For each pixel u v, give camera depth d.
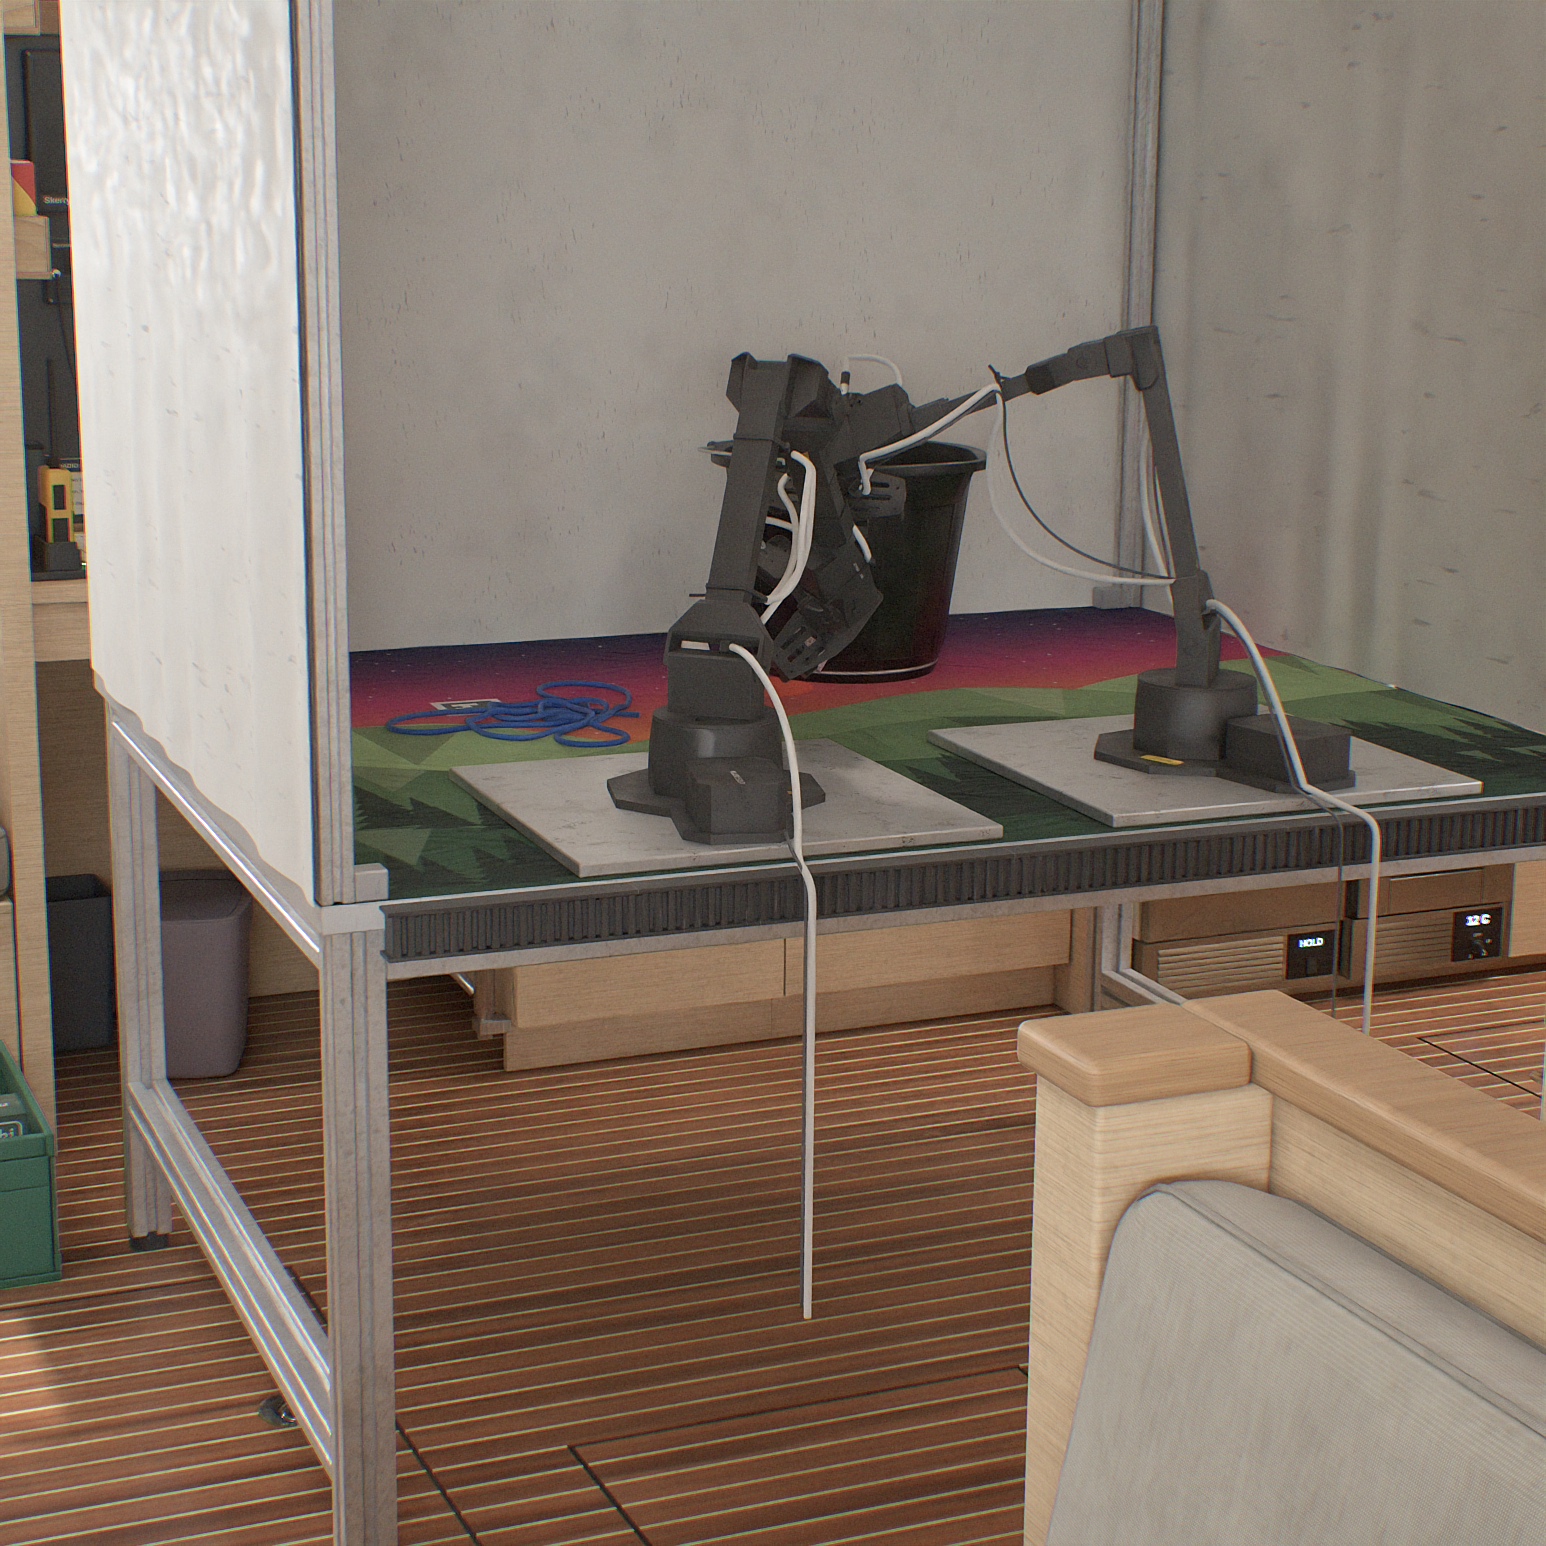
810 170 3.758
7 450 3.764
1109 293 3.952
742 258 3.745
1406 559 3.443
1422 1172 1.163
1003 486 3.954
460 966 2.550
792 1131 4.100
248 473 2.578
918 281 3.847
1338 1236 1.198
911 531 3.419
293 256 2.367
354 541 3.628
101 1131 4.080
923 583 3.456
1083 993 4.609
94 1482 3.039
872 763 2.985
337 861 2.485
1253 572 3.757
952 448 3.592
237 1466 3.077
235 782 2.774
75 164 3.358
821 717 3.277
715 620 2.808
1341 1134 1.240
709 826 2.652
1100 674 3.544
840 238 3.791
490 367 3.646
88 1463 3.082
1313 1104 1.231
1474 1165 1.131
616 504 3.749
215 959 4.249
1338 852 2.826
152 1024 3.596
